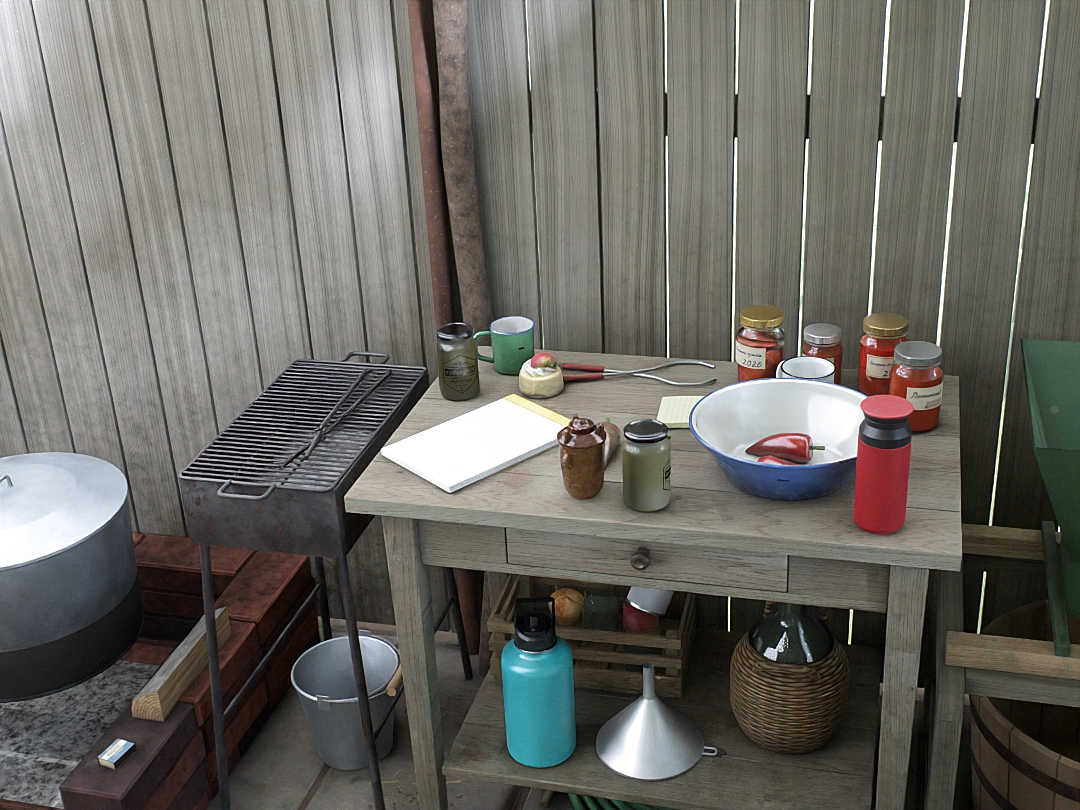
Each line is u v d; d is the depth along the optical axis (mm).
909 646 2025
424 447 2227
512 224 2584
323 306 2769
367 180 2622
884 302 2465
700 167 2443
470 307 2620
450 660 2994
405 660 2289
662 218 2503
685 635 2533
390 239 2664
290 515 2244
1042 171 2296
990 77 2252
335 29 2506
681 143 2433
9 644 2463
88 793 2308
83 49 2655
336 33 2509
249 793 2639
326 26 2508
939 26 2238
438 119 2503
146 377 2960
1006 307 2412
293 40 2536
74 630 2514
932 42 2251
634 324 2610
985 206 2345
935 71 2270
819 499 2046
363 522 2328
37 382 3043
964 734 2699
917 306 2452
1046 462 1969
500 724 2479
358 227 2670
